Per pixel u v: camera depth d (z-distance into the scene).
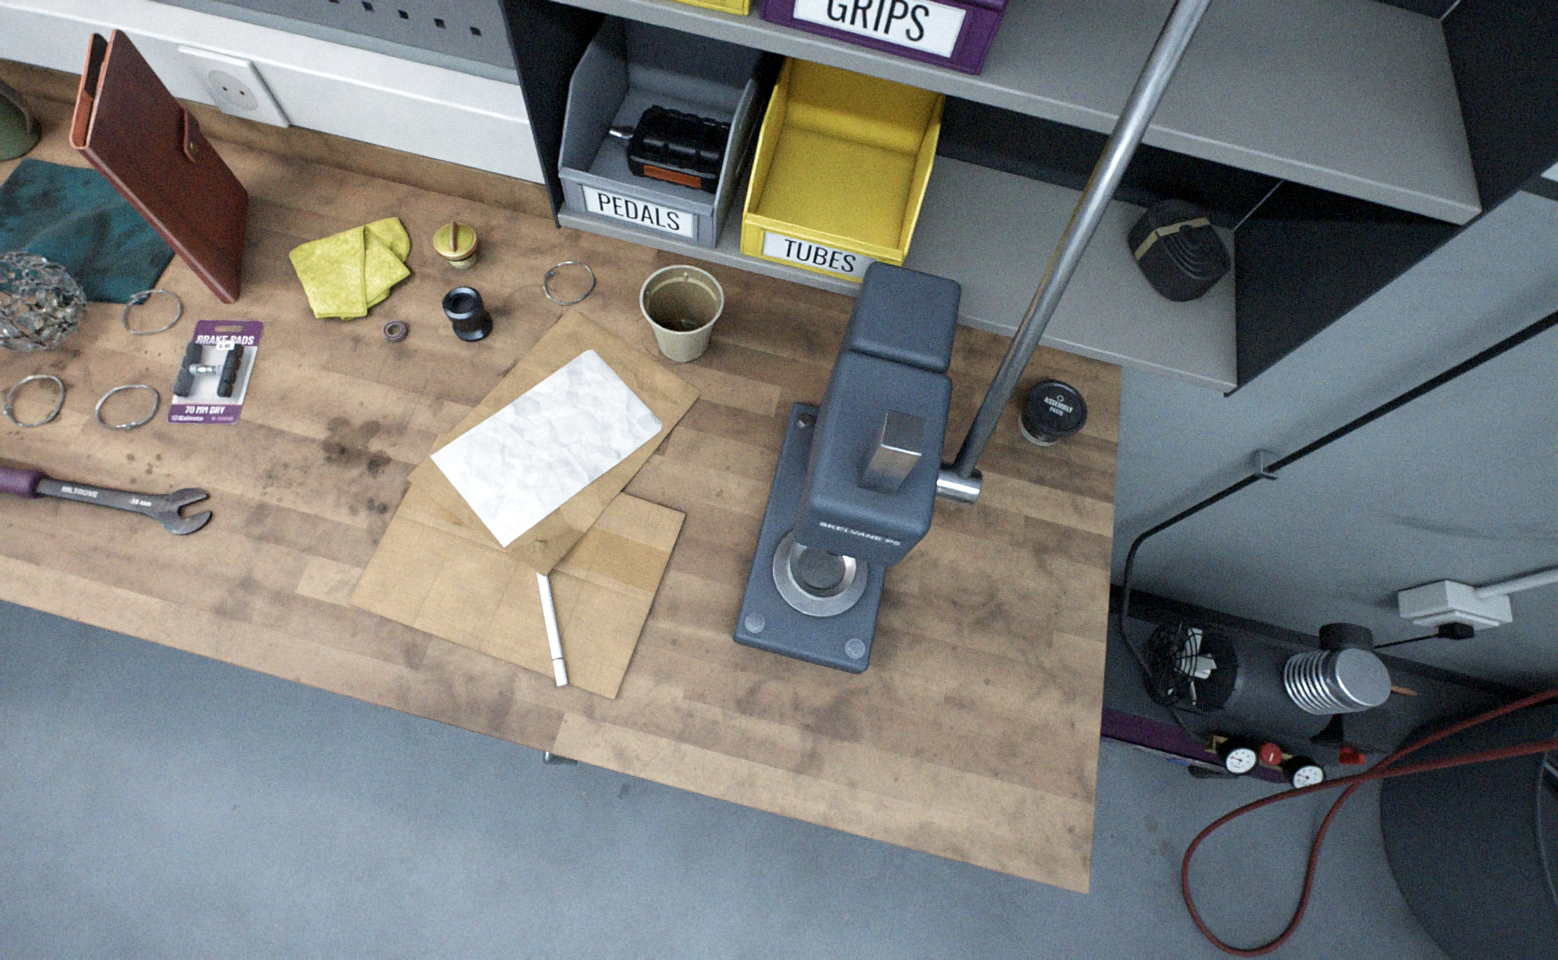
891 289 0.572
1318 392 0.912
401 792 1.490
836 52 0.444
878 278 0.576
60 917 1.365
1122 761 1.612
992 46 0.452
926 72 0.441
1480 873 1.370
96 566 0.742
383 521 0.781
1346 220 0.549
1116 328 0.648
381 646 0.733
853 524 0.515
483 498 0.791
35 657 1.533
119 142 0.692
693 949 1.423
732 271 0.933
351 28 0.743
